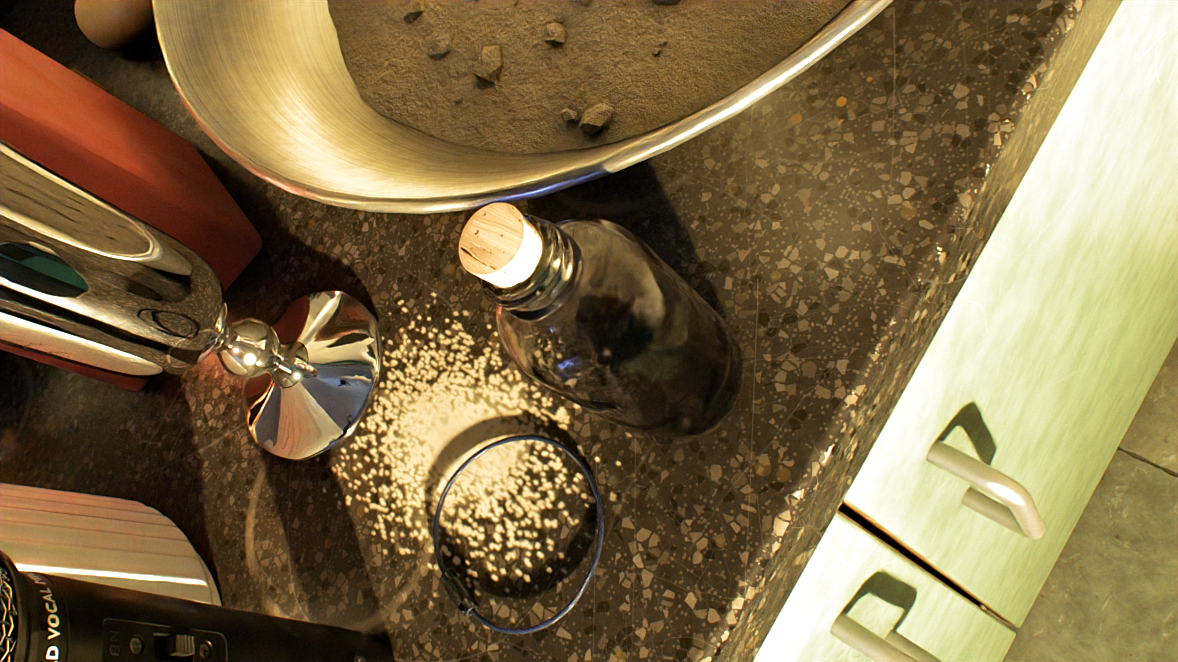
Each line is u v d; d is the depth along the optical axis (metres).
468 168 0.297
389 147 0.321
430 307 0.324
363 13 0.370
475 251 0.192
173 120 0.429
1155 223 0.550
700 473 0.261
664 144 0.225
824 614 0.353
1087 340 0.536
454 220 0.332
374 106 0.349
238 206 0.382
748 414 0.260
